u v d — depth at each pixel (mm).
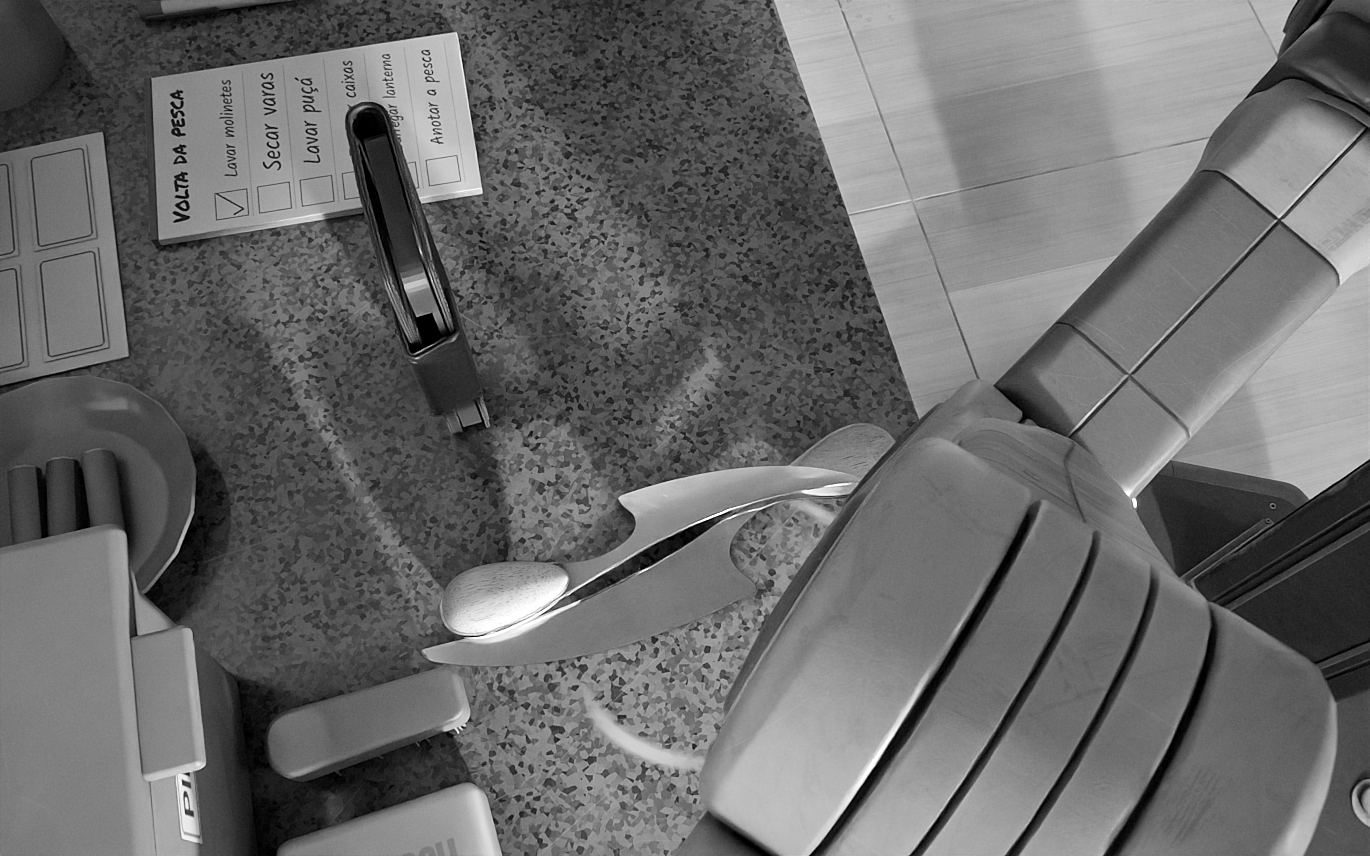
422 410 611
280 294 634
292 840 508
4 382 613
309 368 619
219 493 594
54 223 646
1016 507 165
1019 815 146
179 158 657
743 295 636
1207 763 145
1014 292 1659
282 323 628
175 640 407
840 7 1833
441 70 679
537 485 597
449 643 567
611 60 690
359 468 600
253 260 641
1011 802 146
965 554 155
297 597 576
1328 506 987
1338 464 1572
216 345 623
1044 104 1771
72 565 413
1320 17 503
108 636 404
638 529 575
